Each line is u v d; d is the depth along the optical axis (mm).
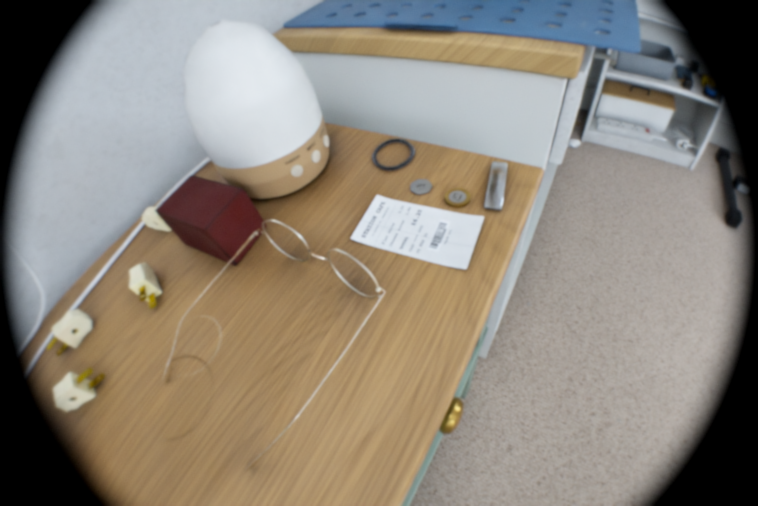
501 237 264
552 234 1182
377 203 308
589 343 925
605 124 1369
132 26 314
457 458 809
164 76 368
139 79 344
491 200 282
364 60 412
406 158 345
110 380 239
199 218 261
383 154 356
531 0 373
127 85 335
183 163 430
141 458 198
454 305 235
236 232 281
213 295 275
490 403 878
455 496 756
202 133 277
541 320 996
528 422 831
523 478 753
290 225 312
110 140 340
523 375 907
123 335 264
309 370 222
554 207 1257
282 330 244
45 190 295
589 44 284
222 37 242
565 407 835
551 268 1099
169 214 272
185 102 270
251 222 294
